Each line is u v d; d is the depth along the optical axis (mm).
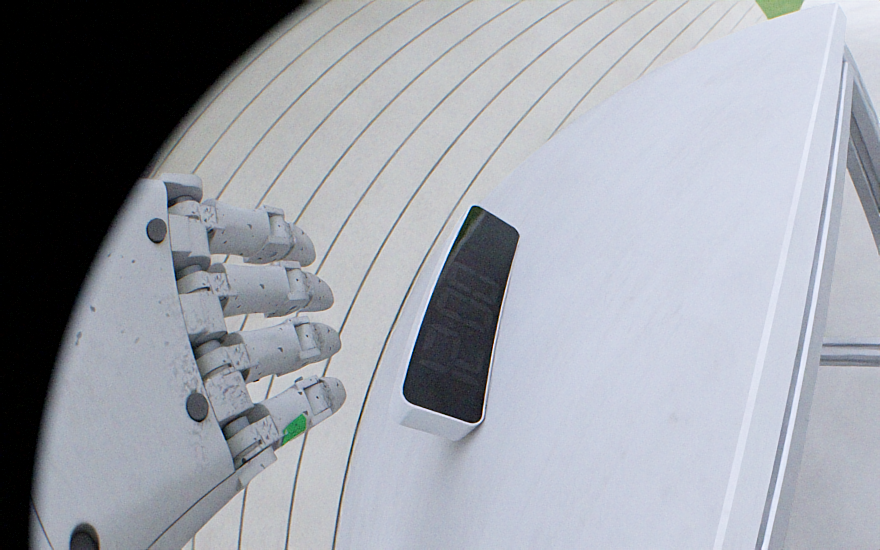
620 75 740
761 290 104
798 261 109
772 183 107
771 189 107
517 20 369
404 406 151
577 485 136
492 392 192
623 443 126
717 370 109
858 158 255
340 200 382
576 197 194
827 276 155
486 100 500
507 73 485
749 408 102
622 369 132
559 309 167
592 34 563
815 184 110
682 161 139
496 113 545
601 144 202
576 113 716
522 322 189
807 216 109
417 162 474
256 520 454
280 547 508
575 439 140
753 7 980
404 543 256
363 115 294
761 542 150
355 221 437
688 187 131
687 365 115
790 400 149
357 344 559
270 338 51
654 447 118
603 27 567
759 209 108
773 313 102
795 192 101
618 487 124
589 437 136
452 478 207
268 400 53
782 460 149
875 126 210
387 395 431
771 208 106
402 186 480
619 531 122
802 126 103
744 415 102
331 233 406
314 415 74
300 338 65
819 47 102
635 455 122
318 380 74
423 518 232
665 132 155
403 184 479
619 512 123
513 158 657
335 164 322
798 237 106
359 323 546
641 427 122
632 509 120
